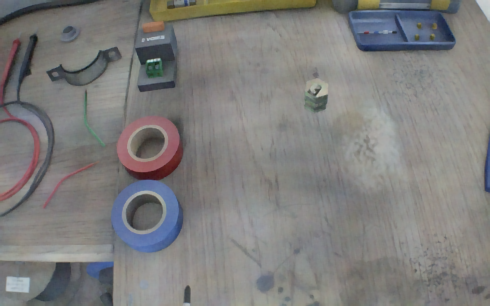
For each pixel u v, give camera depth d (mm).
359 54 445
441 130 389
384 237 338
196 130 404
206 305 318
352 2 465
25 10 515
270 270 331
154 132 393
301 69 437
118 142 379
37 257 355
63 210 367
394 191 360
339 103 412
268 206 360
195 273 332
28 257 356
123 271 335
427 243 332
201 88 431
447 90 415
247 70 440
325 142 389
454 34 460
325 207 356
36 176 375
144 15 501
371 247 335
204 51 458
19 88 448
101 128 413
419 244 332
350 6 470
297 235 345
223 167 382
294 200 361
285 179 372
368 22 468
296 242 342
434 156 375
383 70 432
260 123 404
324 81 427
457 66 432
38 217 364
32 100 442
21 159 400
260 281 326
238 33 470
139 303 320
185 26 483
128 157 370
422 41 450
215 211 360
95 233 354
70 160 395
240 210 359
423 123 395
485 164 360
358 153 381
